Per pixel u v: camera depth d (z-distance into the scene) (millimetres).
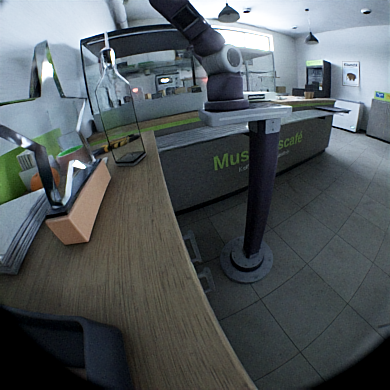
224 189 1339
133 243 122
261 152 446
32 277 56
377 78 1917
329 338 222
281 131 1371
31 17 162
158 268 98
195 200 1255
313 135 1660
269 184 504
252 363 236
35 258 77
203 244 993
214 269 797
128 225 144
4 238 59
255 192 523
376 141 2115
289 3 1765
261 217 577
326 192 1247
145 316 60
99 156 378
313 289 520
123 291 76
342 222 874
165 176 1063
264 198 529
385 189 968
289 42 3702
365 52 1920
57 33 365
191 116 958
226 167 1252
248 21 2847
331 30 2456
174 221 149
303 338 285
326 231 860
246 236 691
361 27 1657
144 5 1716
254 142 457
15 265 52
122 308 62
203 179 1205
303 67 3965
